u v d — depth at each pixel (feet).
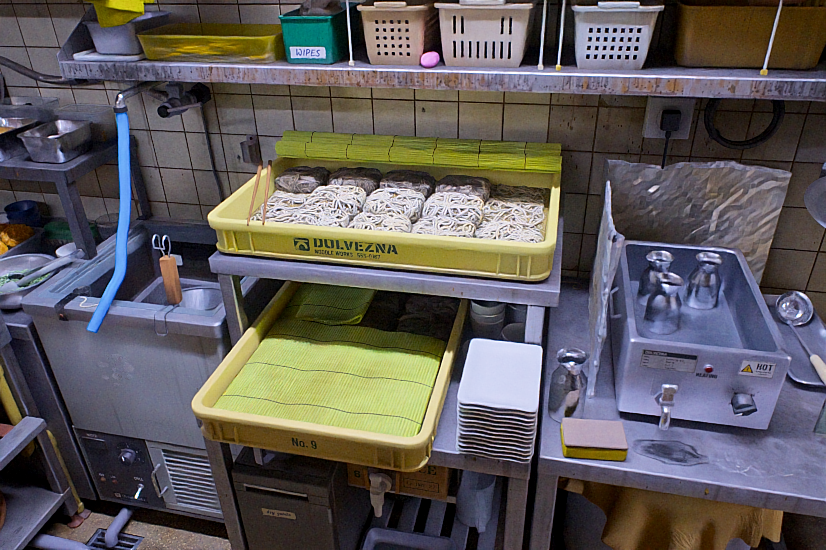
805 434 3.460
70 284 4.759
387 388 3.699
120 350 4.501
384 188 4.384
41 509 5.186
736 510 3.783
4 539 4.942
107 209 5.816
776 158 4.270
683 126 4.197
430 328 4.282
